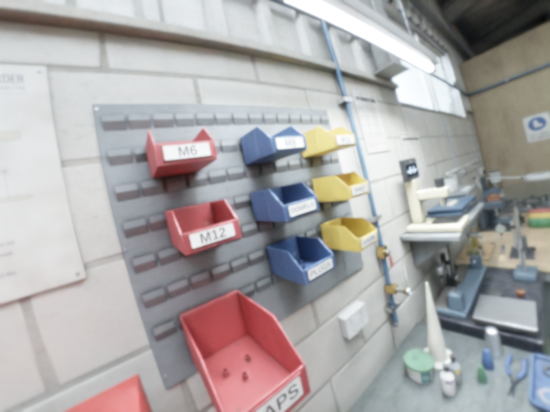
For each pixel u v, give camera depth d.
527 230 1.487
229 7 0.628
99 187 0.392
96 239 0.378
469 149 2.219
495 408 0.506
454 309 0.908
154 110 0.463
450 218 0.924
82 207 0.372
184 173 0.476
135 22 0.434
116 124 0.412
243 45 0.599
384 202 0.969
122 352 0.373
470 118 2.530
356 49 1.010
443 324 0.907
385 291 0.868
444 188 0.904
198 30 0.522
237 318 0.501
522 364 0.594
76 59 0.387
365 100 0.990
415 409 0.571
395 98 1.212
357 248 0.592
